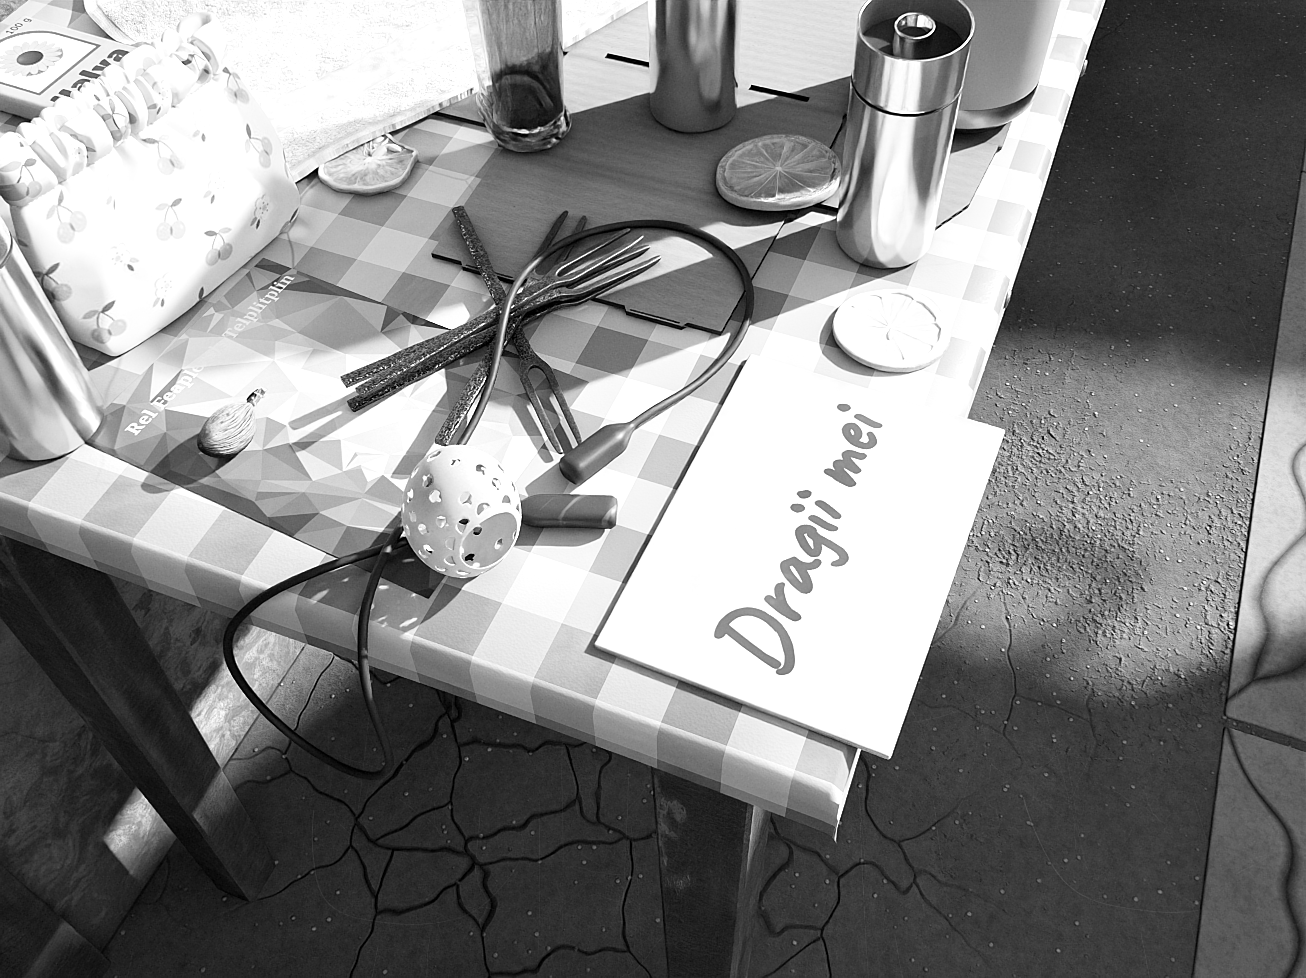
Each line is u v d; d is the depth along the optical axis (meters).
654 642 0.465
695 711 0.451
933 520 0.497
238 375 0.555
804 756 0.440
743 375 0.547
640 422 0.526
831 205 0.615
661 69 0.628
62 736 1.004
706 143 0.647
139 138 0.531
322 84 0.681
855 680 0.454
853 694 0.451
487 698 0.480
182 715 0.953
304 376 0.554
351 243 0.608
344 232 0.613
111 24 0.702
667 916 0.756
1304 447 1.481
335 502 0.511
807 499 0.505
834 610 0.472
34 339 0.487
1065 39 0.702
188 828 1.045
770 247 0.601
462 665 0.468
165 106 0.532
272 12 0.714
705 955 0.784
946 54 0.490
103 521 0.508
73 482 0.520
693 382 0.543
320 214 0.622
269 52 0.694
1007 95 0.624
